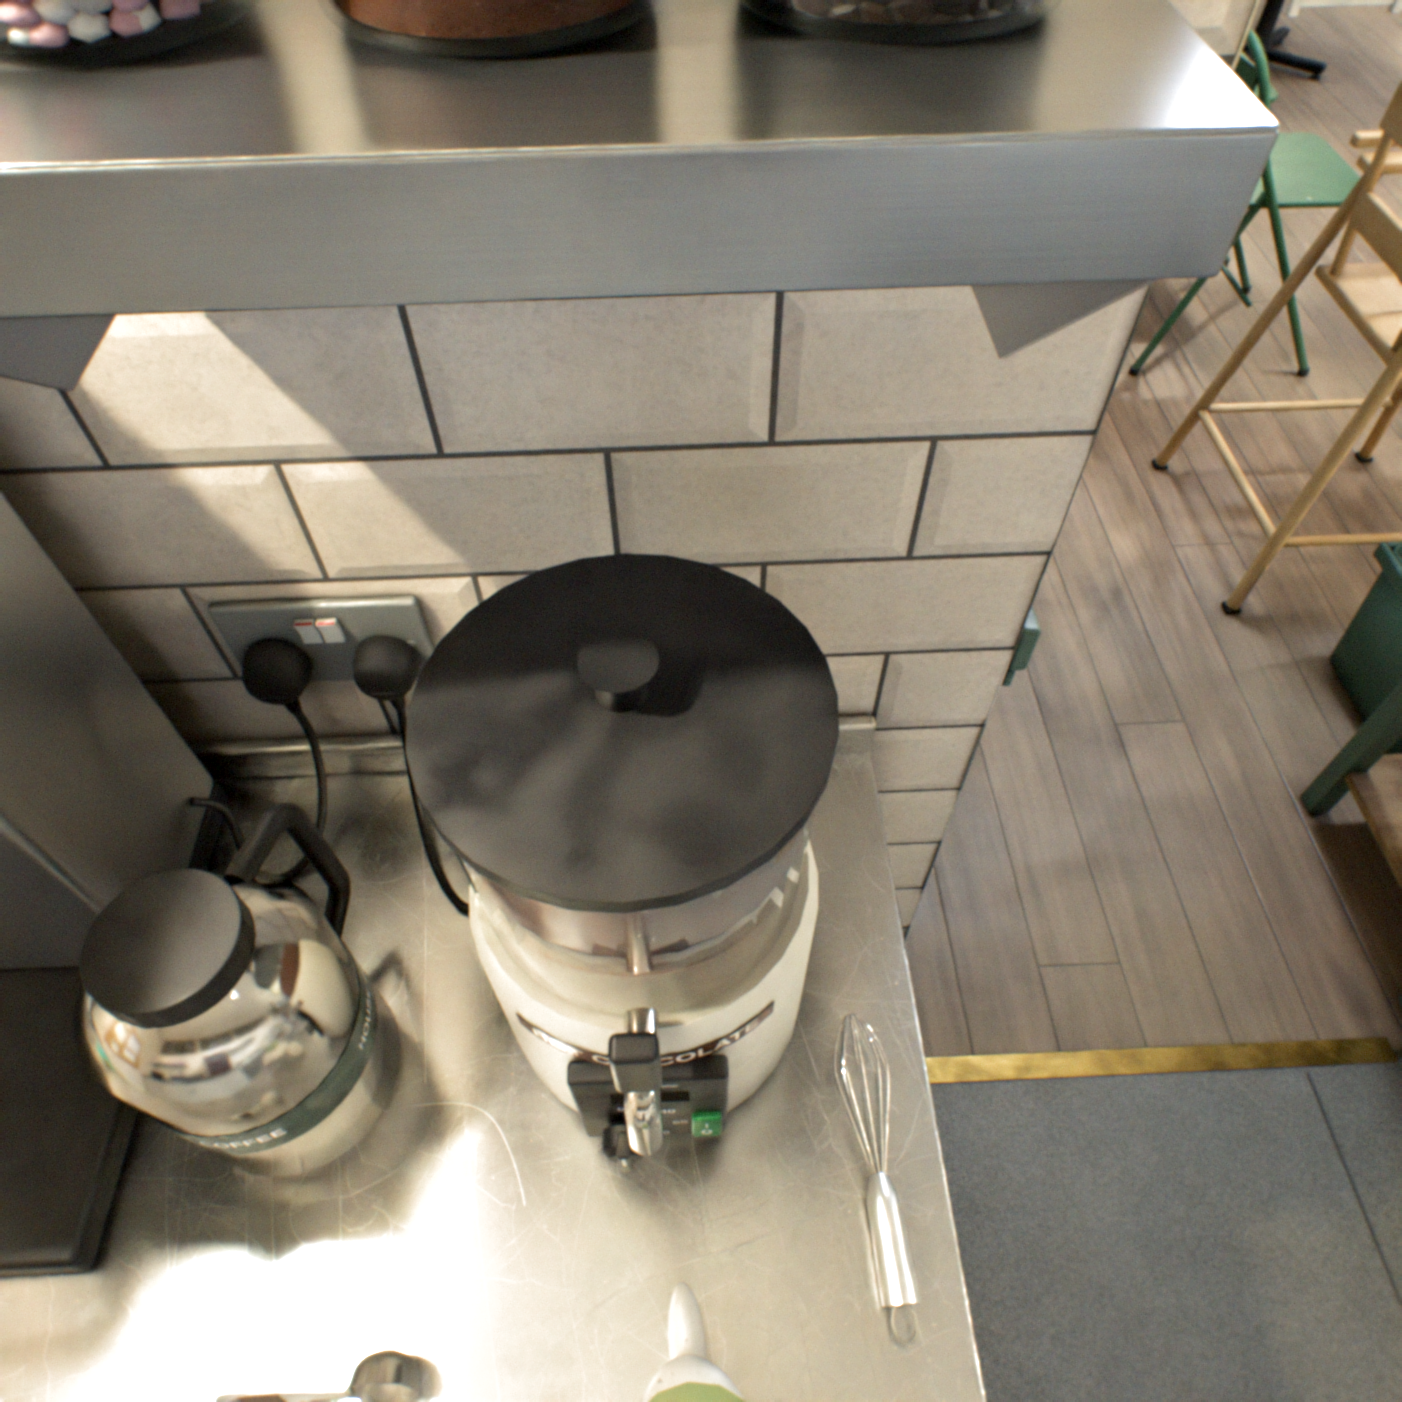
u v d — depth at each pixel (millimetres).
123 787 673
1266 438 2509
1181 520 2330
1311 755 1923
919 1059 696
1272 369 2686
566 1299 611
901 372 571
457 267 261
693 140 240
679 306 534
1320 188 2362
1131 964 1672
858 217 255
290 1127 589
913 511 659
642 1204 642
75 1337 602
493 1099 683
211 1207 645
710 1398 479
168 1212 643
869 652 775
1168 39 274
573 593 496
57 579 610
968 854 1802
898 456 620
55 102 259
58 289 262
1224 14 433
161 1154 665
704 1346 554
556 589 498
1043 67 264
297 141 243
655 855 406
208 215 248
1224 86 255
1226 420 2555
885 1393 580
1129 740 1951
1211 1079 1556
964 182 249
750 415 591
